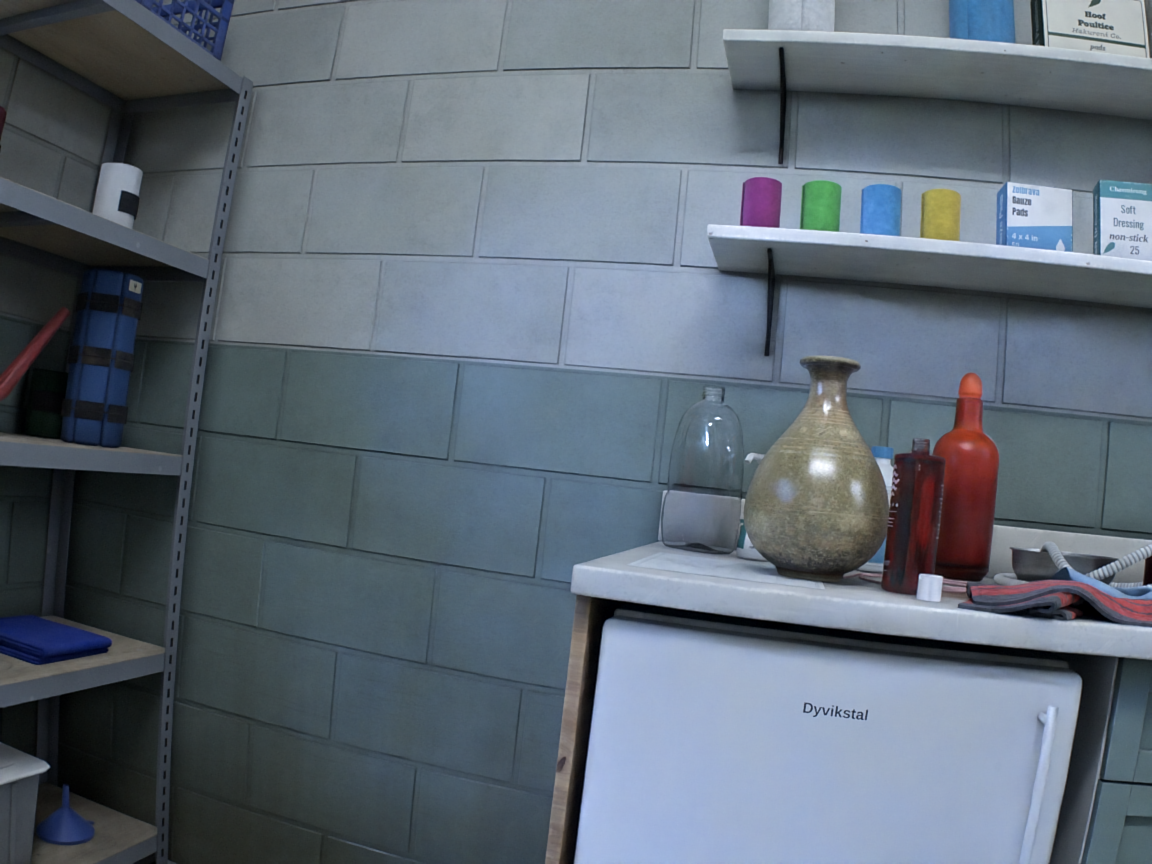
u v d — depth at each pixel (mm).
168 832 1842
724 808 947
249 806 1790
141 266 1923
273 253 1871
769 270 1449
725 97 1619
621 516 1614
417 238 1772
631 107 1669
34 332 1827
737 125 1609
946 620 876
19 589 1834
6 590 1796
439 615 1696
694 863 950
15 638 1539
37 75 1719
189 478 1832
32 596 1874
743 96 1609
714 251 1468
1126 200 1261
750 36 1411
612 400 1635
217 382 1880
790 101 1584
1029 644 849
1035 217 1297
